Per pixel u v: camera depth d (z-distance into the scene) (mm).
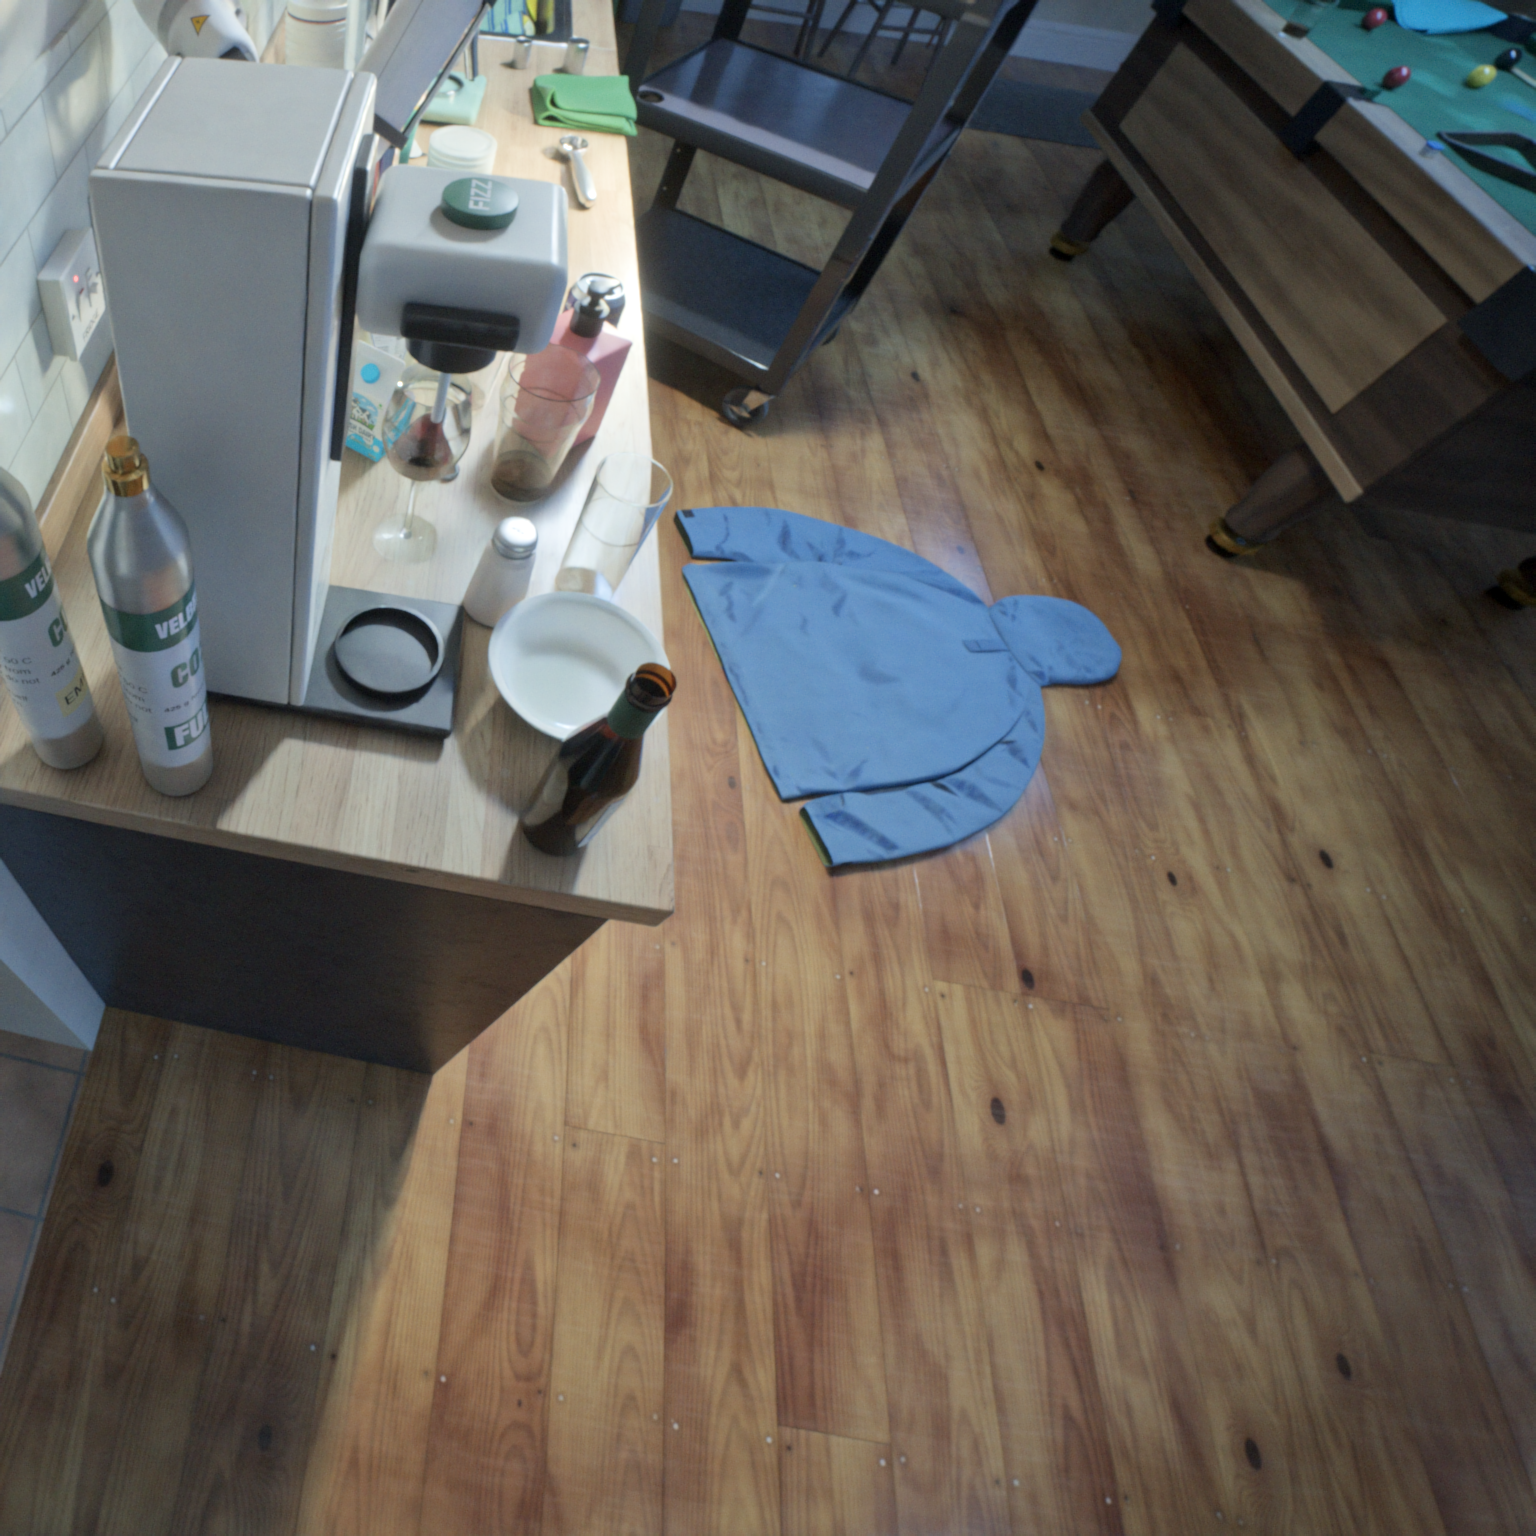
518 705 736
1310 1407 1163
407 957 920
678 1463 1168
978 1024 1487
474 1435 1193
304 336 453
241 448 526
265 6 1365
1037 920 1587
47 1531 1136
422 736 773
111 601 521
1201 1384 1187
